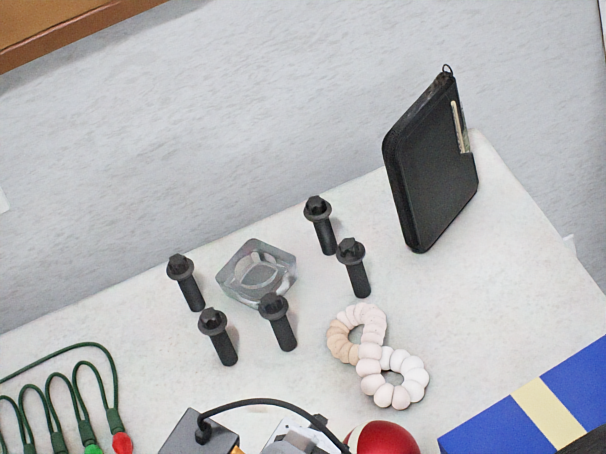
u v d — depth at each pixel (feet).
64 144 3.771
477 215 3.941
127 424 3.695
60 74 3.603
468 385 3.523
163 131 3.878
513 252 3.809
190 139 3.937
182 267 3.777
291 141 4.094
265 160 4.107
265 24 3.753
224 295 3.953
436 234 3.845
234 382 3.715
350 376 3.637
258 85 3.895
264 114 3.980
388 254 3.916
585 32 4.246
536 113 4.418
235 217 4.223
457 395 3.509
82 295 4.202
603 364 3.142
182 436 2.800
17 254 3.983
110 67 3.652
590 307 3.605
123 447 3.574
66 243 4.029
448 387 3.534
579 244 4.997
